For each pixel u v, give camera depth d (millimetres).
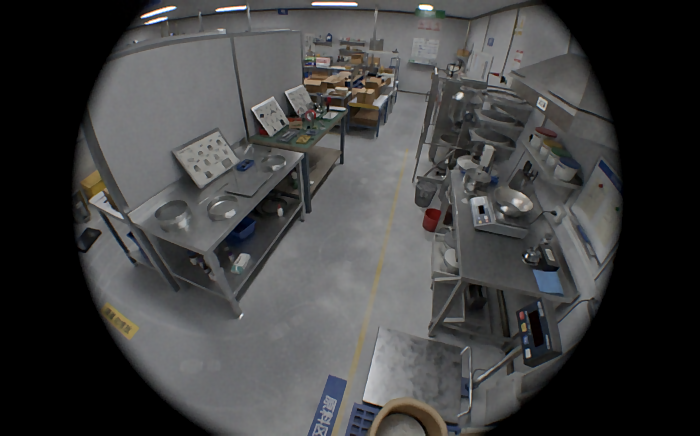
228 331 1665
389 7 5834
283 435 1176
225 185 1758
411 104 6765
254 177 1829
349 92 4612
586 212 1168
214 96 1874
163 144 1531
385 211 2871
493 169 2253
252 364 1499
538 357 783
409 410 943
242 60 2074
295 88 3041
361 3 5329
